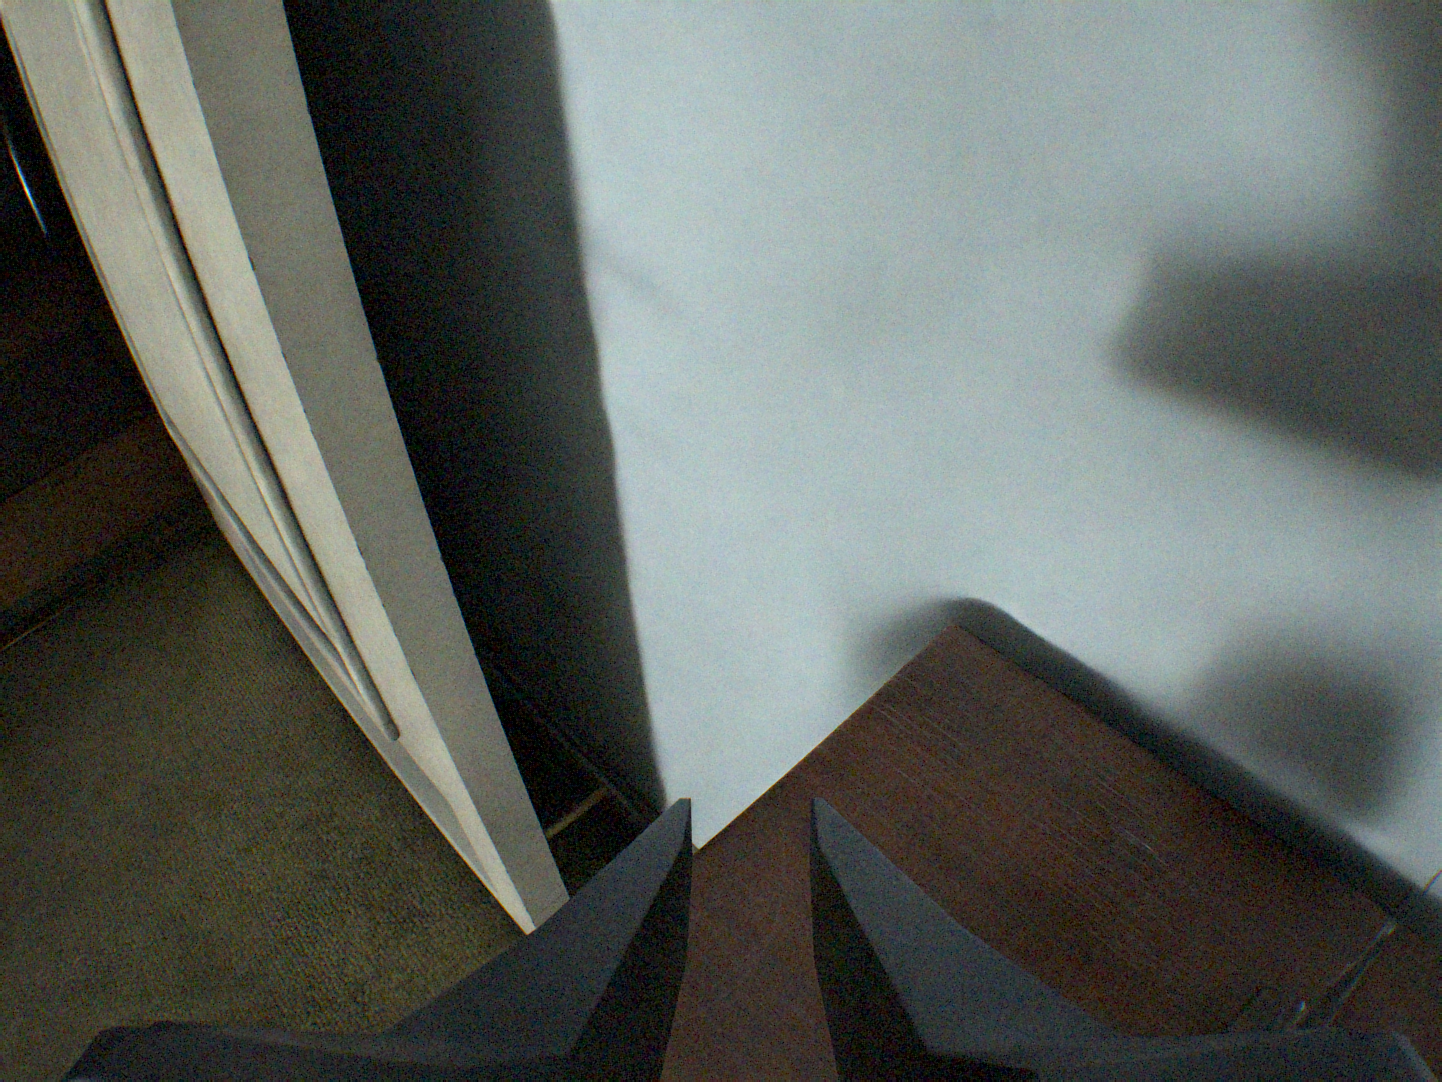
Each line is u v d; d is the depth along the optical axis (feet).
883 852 0.821
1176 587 0.824
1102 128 0.643
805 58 0.823
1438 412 0.542
